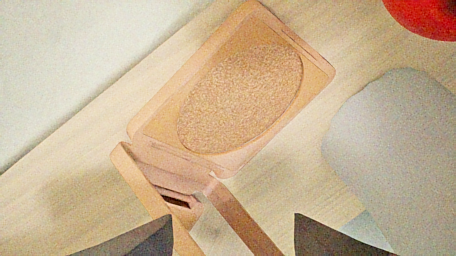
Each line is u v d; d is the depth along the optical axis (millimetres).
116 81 235
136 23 219
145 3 215
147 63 236
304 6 259
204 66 243
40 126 229
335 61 297
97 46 217
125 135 258
